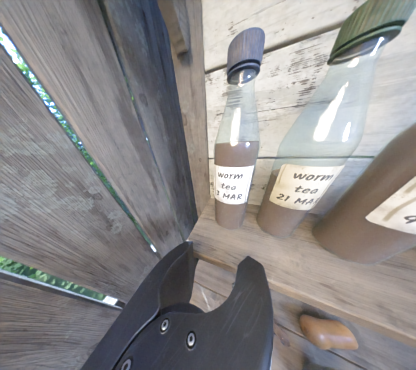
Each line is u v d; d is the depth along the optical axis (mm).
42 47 105
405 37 91
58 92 117
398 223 87
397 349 255
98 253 173
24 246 110
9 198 99
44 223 120
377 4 58
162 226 323
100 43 144
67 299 145
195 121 193
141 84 205
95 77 143
